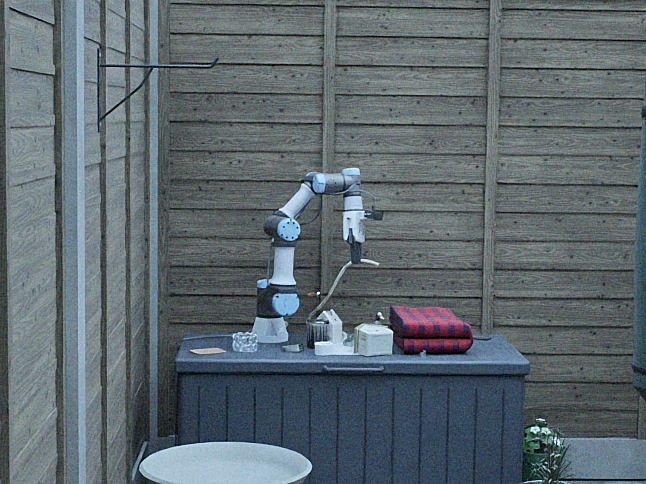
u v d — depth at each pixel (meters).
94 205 3.334
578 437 4.801
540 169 4.685
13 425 2.252
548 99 4.661
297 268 4.694
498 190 4.690
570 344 4.756
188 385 4.101
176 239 4.668
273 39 4.610
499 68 4.627
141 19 4.429
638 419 4.774
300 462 3.030
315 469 4.142
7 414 2.212
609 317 4.750
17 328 2.353
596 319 4.749
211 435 4.120
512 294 4.724
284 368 4.091
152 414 4.686
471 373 4.113
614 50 4.653
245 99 4.627
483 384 4.132
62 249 2.749
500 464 4.160
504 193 4.691
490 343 4.435
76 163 2.771
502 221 4.700
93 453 3.371
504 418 4.142
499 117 4.662
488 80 4.630
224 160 4.645
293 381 4.111
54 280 2.739
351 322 4.716
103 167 3.433
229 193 4.659
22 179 2.379
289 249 4.281
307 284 4.701
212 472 3.083
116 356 3.832
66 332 2.807
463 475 4.160
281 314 4.272
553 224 4.707
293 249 4.298
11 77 2.287
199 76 4.615
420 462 4.148
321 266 4.677
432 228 4.694
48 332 2.682
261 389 4.110
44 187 2.614
